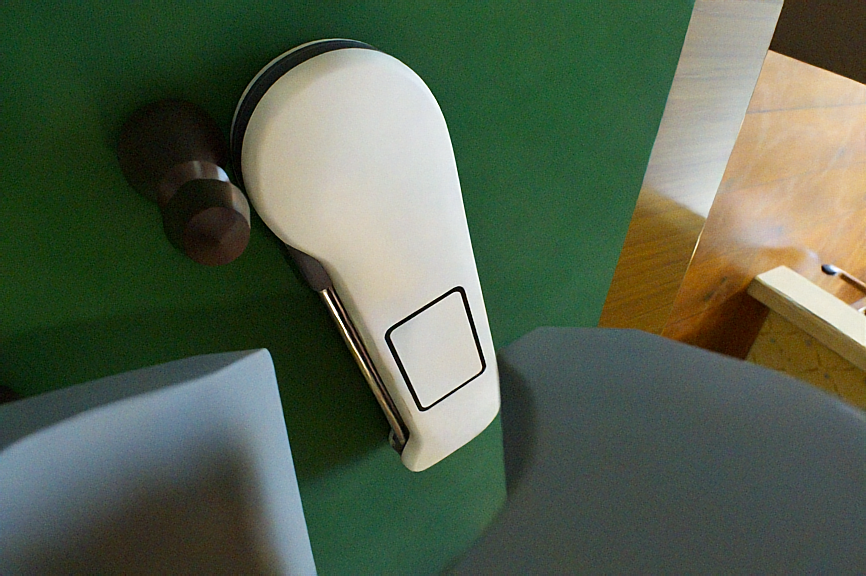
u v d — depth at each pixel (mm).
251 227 151
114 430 53
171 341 157
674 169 234
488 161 180
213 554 65
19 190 116
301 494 223
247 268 157
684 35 194
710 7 194
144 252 139
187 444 62
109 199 128
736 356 2315
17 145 112
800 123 1754
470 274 175
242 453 73
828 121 1849
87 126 117
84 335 142
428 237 158
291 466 97
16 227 120
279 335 175
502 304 222
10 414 53
